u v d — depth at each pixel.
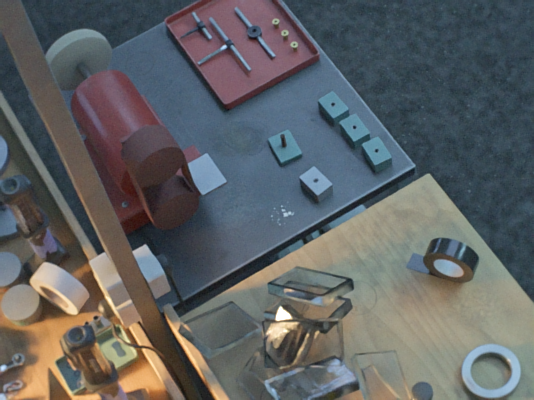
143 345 2.468
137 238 2.710
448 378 2.420
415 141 3.768
